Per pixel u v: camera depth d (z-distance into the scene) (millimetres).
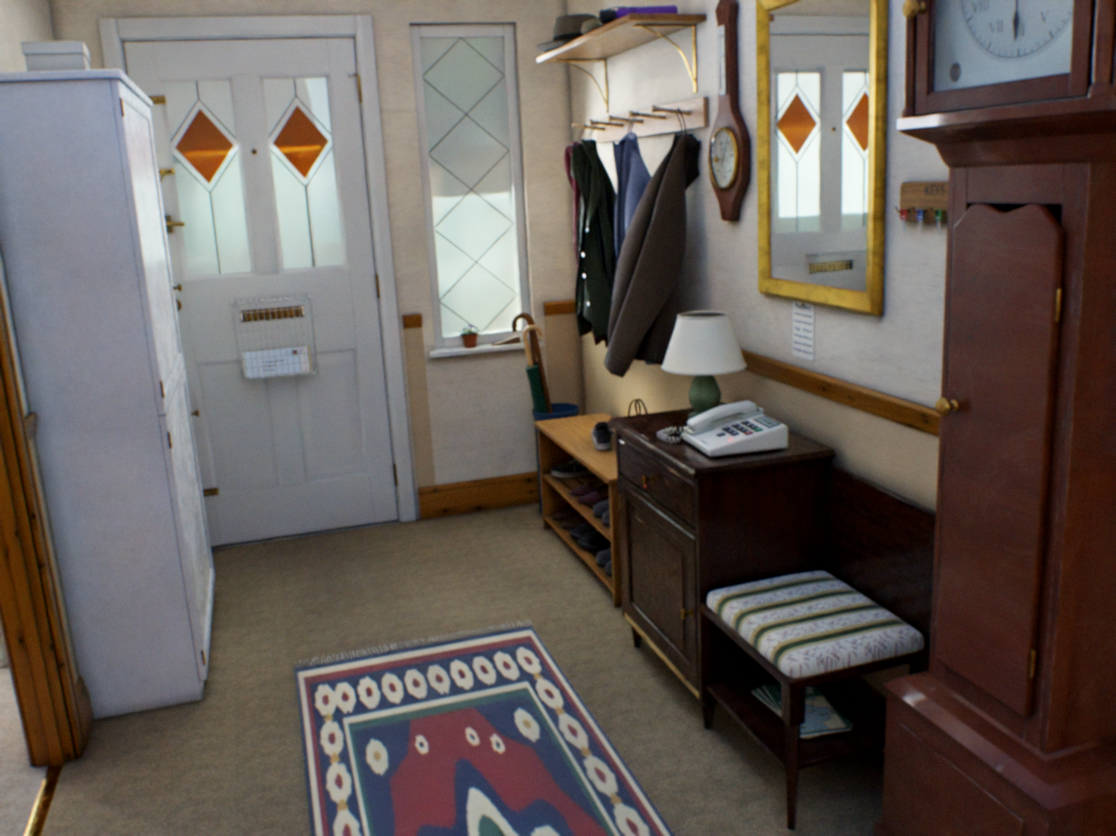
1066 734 1625
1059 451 1516
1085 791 1578
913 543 2184
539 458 4100
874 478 2369
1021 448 1571
